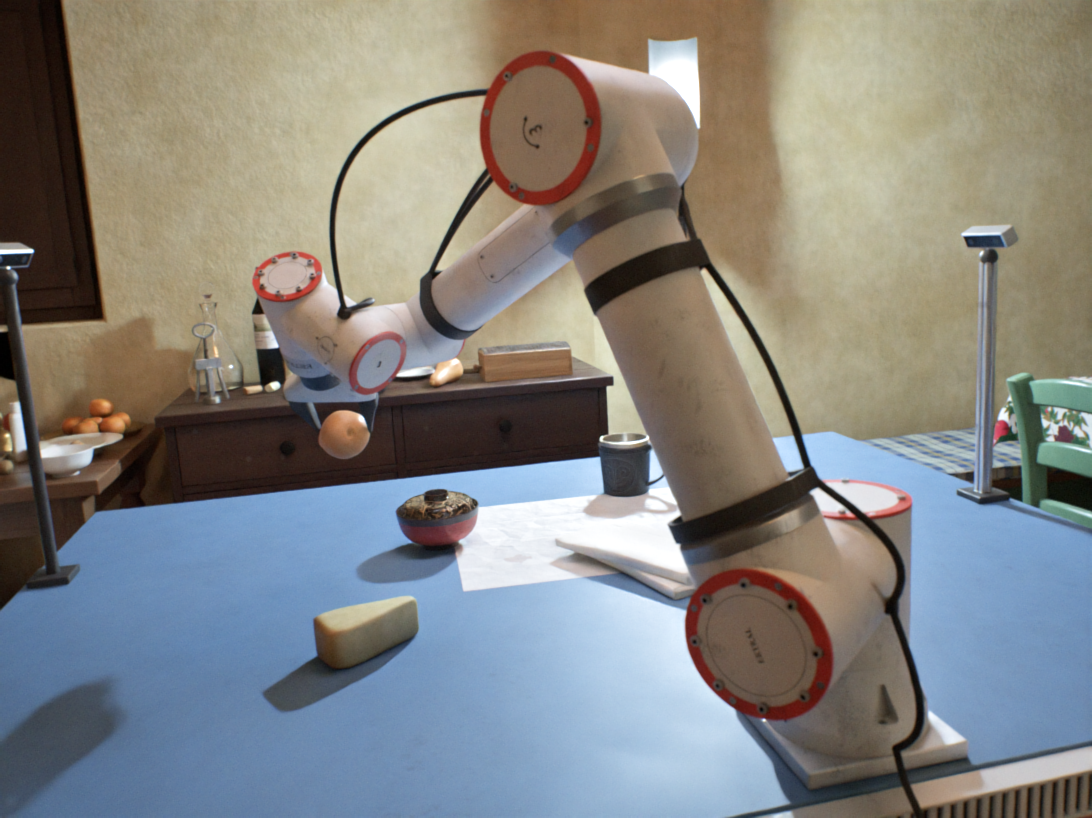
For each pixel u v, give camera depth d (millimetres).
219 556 1436
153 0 2334
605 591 1208
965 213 2950
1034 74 2928
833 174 2826
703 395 677
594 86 665
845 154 2825
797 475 679
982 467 1496
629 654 1022
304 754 853
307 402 1193
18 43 2362
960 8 2836
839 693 776
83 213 2469
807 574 655
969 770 774
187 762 850
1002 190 2967
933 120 2874
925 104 2859
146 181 2396
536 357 2297
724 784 771
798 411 2924
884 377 2975
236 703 958
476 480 1813
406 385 2300
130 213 2399
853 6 2756
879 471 1713
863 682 773
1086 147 3013
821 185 2823
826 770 756
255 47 2405
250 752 861
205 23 2369
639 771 797
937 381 3022
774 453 692
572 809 749
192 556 1443
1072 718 839
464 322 1011
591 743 845
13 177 2407
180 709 951
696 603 682
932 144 2886
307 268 1022
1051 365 3113
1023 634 1014
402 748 855
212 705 956
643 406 703
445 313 1007
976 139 2918
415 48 2495
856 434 2984
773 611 645
